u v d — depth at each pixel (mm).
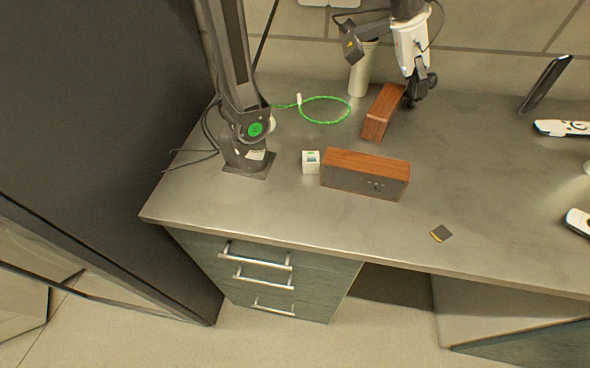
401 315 1177
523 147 561
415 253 423
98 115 443
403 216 465
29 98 340
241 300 1033
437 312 1155
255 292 873
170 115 633
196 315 960
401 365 1065
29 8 326
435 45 631
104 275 549
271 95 698
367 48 582
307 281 661
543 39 579
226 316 1190
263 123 432
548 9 537
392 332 1137
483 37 598
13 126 328
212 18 305
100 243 486
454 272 406
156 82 569
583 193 486
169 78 609
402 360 1075
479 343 864
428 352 1090
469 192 493
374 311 1189
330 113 646
